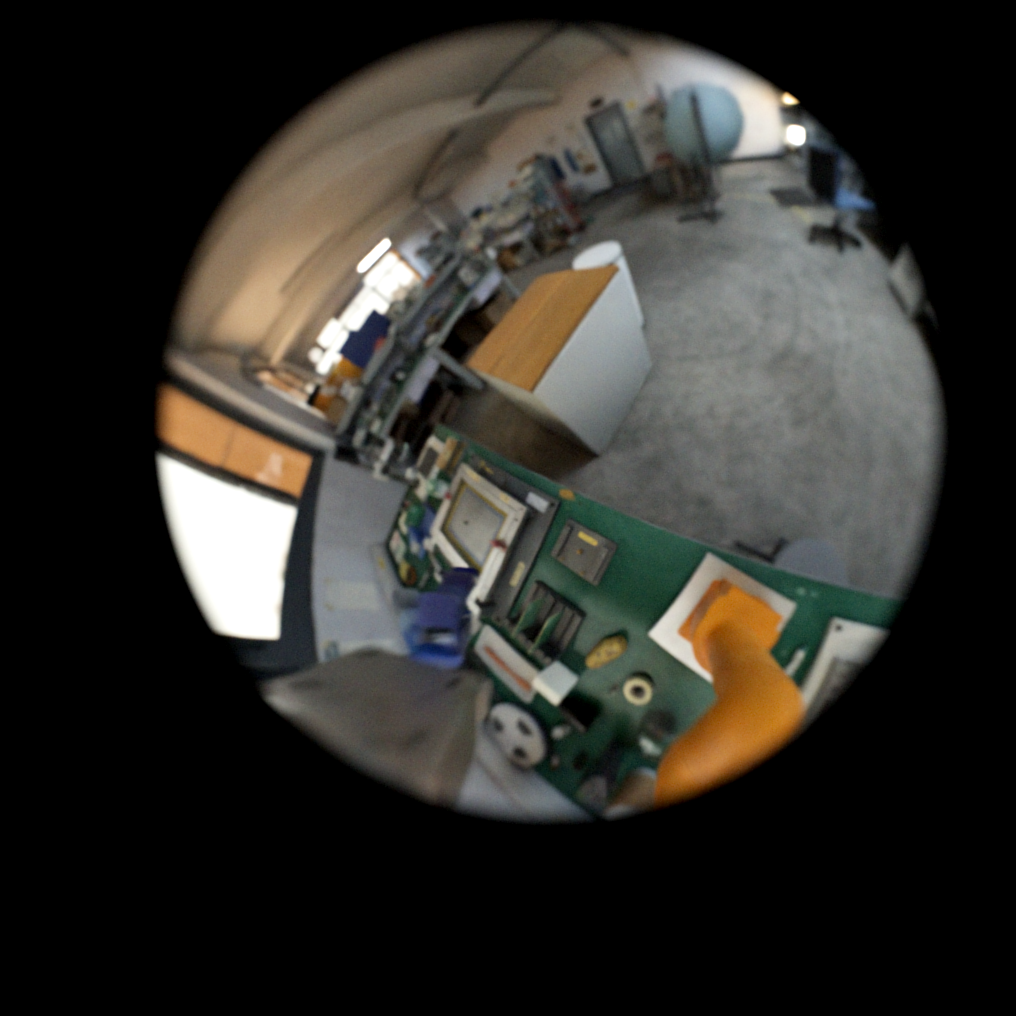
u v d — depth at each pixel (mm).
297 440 1209
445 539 599
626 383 1261
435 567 666
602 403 1139
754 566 268
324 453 1391
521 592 479
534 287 1199
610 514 469
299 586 380
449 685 63
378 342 1906
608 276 860
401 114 992
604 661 293
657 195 2684
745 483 847
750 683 80
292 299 2280
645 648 293
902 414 381
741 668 102
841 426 621
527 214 3314
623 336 1064
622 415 1374
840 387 668
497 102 1645
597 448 1283
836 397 673
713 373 1170
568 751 209
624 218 2908
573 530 490
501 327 1155
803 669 121
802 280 966
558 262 3174
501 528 538
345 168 959
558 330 852
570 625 370
